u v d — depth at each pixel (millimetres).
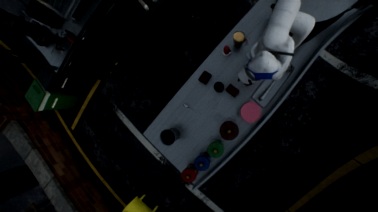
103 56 1741
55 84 1801
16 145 1934
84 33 1300
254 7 909
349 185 1377
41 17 1280
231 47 958
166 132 1037
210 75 957
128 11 1525
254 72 479
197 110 1016
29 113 2185
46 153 1953
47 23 1334
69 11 1185
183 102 1040
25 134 1934
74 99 2324
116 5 1348
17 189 2206
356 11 758
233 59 956
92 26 1319
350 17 746
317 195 1468
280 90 880
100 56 1700
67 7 1174
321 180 1453
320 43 801
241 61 943
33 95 1816
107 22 1426
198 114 1015
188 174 921
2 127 1988
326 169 1458
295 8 372
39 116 2270
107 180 2240
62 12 1246
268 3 882
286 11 377
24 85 2606
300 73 788
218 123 982
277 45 418
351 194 1324
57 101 2020
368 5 699
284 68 440
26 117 2105
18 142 1924
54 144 2157
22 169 2305
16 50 2981
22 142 1902
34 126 2129
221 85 927
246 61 935
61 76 1807
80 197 1834
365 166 1373
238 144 920
